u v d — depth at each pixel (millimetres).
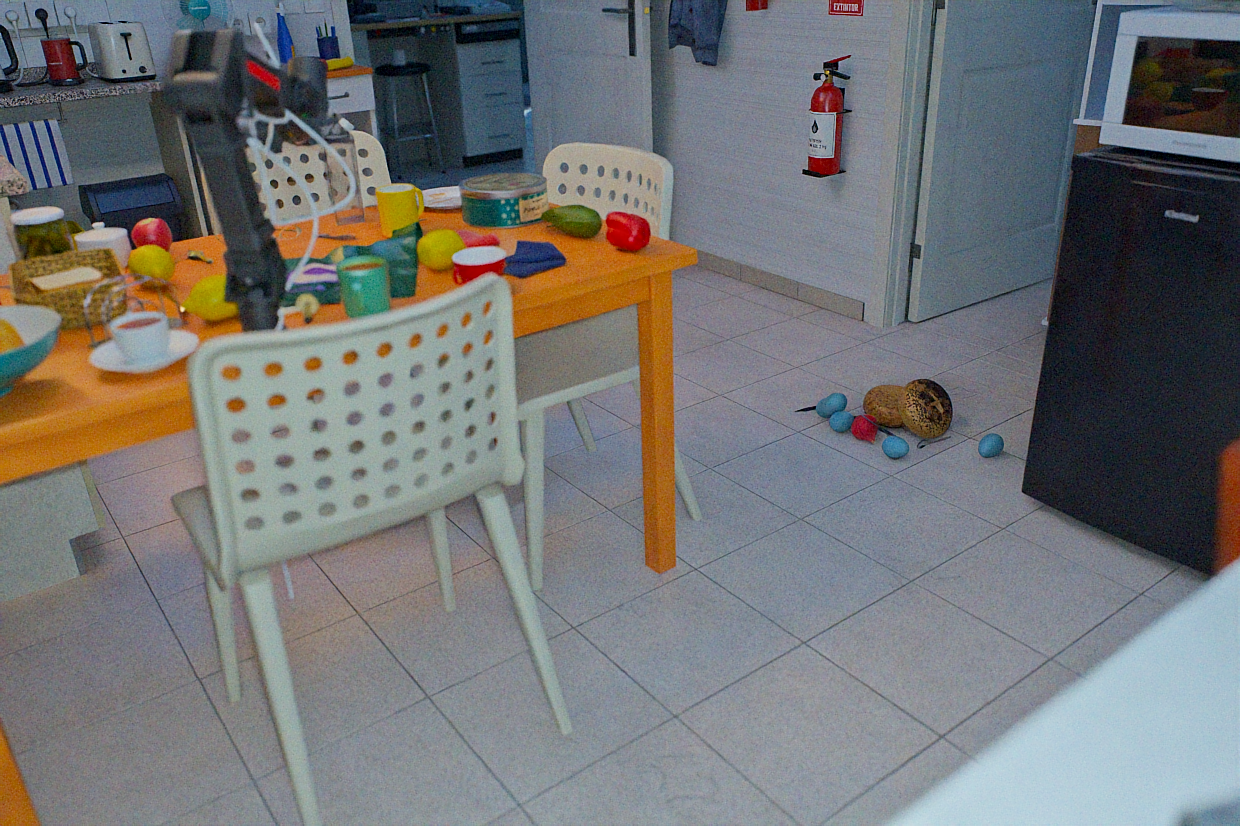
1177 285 1954
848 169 3465
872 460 2662
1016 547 2268
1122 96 2024
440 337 1693
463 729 1804
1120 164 1982
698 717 1811
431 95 6396
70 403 1357
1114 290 2063
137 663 2005
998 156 3502
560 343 2302
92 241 1875
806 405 2985
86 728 1841
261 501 1396
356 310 1604
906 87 3182
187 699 1903
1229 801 541
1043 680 1868
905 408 2732
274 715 1516
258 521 1623
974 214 3536
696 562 2258
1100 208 2041
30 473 1374
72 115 3601
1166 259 1957
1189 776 609
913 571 2198
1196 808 538
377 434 1409
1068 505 2300
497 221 2095
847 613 2071
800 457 2691
